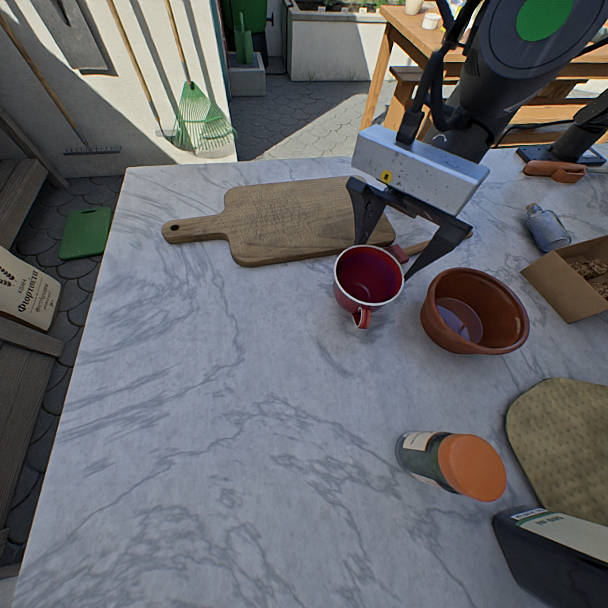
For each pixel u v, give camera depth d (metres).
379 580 0.213
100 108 1.408
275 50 2.966
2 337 0.881
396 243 0.411
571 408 0.282
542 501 0.240
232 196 0.422
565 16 0.125
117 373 0.285
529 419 0.274
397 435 0.269
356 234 0.293
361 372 0.301
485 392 0.298
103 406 0.267
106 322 0.314
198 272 0.360
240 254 0.361
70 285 1.296
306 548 0.220
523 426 0.270
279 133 2.147
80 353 0.293
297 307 0.341
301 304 0.343
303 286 0.358
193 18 1.175
